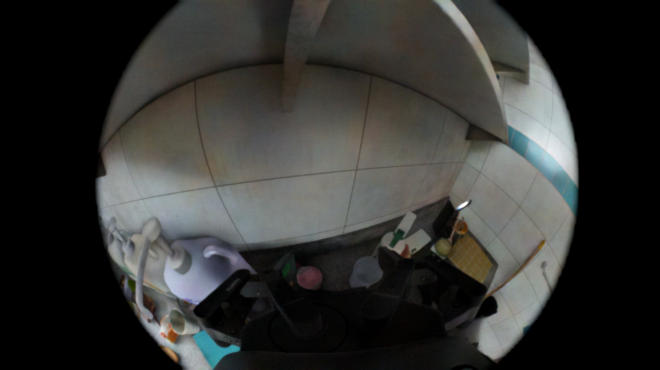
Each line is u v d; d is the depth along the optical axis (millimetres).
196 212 207
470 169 524
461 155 494
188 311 113
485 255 366
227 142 177
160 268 92
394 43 67
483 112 139
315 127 223
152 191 120
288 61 69
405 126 287
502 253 295
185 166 154
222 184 209
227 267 166
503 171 334
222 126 159
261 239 325
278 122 196
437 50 52
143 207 107
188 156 150
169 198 156
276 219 305
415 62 92
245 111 165
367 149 287
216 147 171
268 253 335
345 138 255
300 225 345
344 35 69
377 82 208
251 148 200
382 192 390
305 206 314
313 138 233
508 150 291
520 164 234
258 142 200
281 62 143
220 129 160
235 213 253
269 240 338
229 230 270
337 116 225
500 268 277
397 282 53
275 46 84
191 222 210
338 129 240
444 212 486
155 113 69
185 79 74
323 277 361
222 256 170
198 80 97
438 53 55
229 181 212
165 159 122
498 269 288
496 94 55
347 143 263
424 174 430
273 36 62
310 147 241
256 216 279
